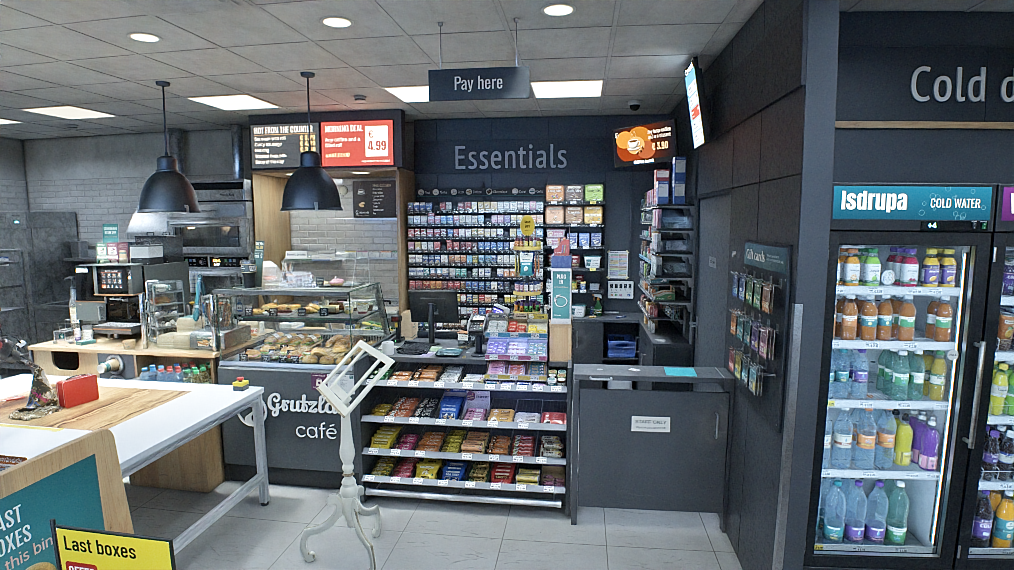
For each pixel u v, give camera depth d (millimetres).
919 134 2818
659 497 3297
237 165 6182
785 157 2399
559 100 5064
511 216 5633
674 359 4462
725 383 3160
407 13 2888
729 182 3332
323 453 3764
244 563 2964
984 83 2717
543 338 3471
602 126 5777
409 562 3001
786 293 2333
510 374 3507
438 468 3683
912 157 2836
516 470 3848
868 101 2815
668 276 4391
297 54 3579
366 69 3973
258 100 4908
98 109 5128
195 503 3599
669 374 3241
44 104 4824
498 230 5666
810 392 2308
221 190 5625
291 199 3972
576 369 3366
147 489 3773
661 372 3288
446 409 3596
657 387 4506
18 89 4241
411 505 3618
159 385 3550
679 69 3984
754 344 2569
